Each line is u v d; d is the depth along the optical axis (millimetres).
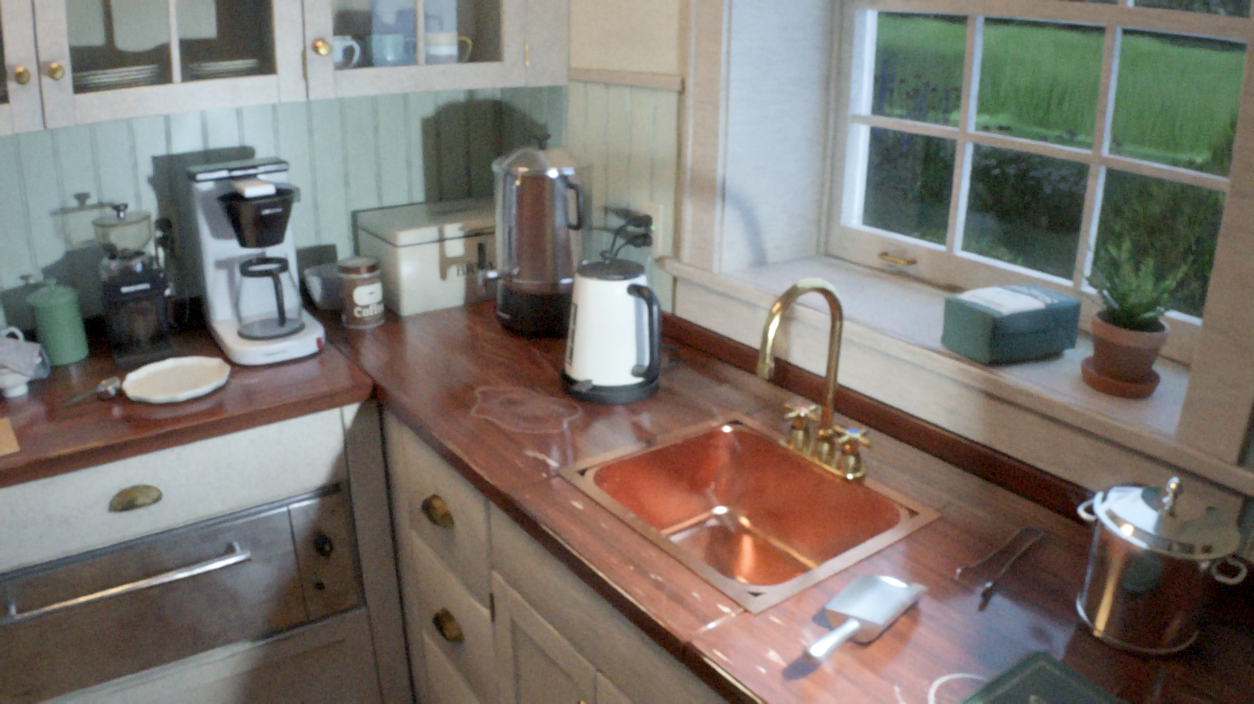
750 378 1627
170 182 1836
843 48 1678
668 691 1015
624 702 1110
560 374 1579
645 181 1826
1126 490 908
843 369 1463
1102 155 1300
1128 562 848
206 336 1818
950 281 1593
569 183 1698
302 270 2079
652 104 1756
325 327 1875
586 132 1968
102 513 1383
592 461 1312
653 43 1712
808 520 1347
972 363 1248
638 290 1445
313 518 1630
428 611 1686
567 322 1798
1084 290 1373
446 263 1972
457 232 1964
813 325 1482
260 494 1551
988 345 1219
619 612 1071
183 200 1862
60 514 1338
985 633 927
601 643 1126
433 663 1738
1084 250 1361
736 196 1654
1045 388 1163
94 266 1785
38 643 1366
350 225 2119
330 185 2057
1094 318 1149
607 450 1353
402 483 1652
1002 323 1208
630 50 1776
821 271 1707
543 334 1842
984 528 1134
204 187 1672
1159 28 1165
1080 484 1133
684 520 1435
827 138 1745
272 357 1656
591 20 1863
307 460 1588
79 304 1670
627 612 1020
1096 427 1085
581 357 1514
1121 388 1120
